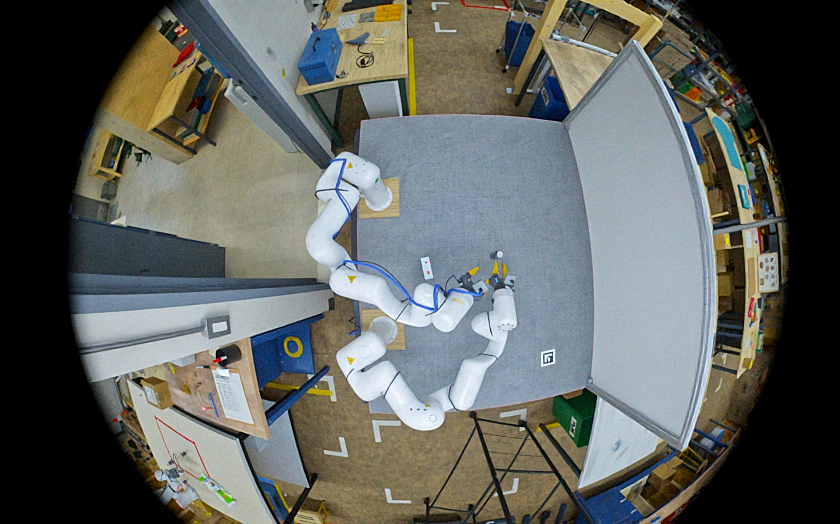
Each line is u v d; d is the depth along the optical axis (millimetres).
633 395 653
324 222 690
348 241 1833
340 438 1677
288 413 1490
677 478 1235
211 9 335
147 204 1893
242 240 1837
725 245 884
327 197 722
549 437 1467
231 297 714
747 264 1045
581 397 1519
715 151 1572
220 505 764
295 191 1873
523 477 1626
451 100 1949
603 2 787
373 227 1044
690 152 401
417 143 1080
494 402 971
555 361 986
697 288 432
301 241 1833
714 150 1585
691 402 355
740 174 1140
